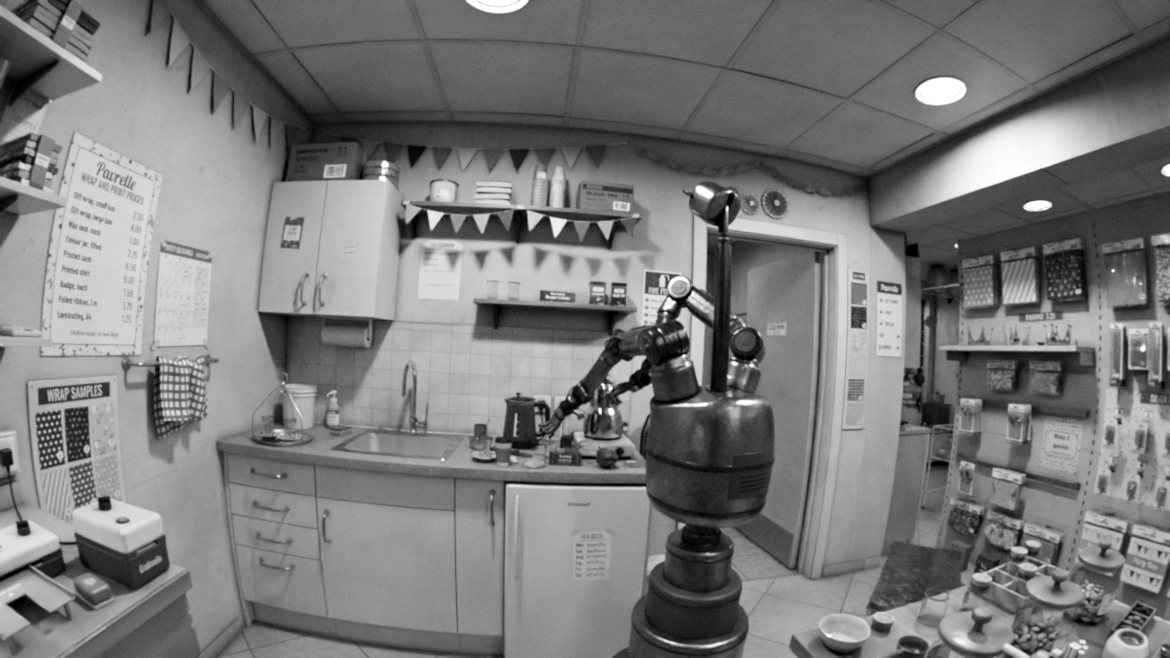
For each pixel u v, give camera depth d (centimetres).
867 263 244.6
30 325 62.0
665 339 125.3
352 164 188.8
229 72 132.4
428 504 162.7
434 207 204.1
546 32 146.2
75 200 73.6
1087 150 98.1
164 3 84.7
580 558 164.3
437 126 220.0
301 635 157.8
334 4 121.6
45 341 54.7
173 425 120.4
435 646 167.7
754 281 328.6
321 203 184.7
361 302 186.3
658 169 231.6
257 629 152.5
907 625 59.1
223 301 154.3
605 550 165.3
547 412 205.8
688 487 118.6
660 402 129.8
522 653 161.3
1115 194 159.6
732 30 136.0
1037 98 117.7
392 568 160.6
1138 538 88.7
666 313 160.1
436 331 218.0
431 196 206.4
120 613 41.5
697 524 119.0
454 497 164.0
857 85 154.2
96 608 39.0
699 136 224.6
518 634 161.3
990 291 199.5
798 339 271.7
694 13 129.8
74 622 33.4
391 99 193.3
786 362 283.5
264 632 152.0
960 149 169.1
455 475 160.2
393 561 160.7
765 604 214.3
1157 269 92.4
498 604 164.7
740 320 147.4
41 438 64.0
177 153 114.8
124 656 39.8
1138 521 93.2
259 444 156.0
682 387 126.0
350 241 186.0
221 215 146.9
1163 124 58.9
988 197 166.5
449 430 217.9
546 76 177.3
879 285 244.8
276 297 182.0
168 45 95.0
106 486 87.6
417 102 197.7
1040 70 102.2
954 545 196.5
